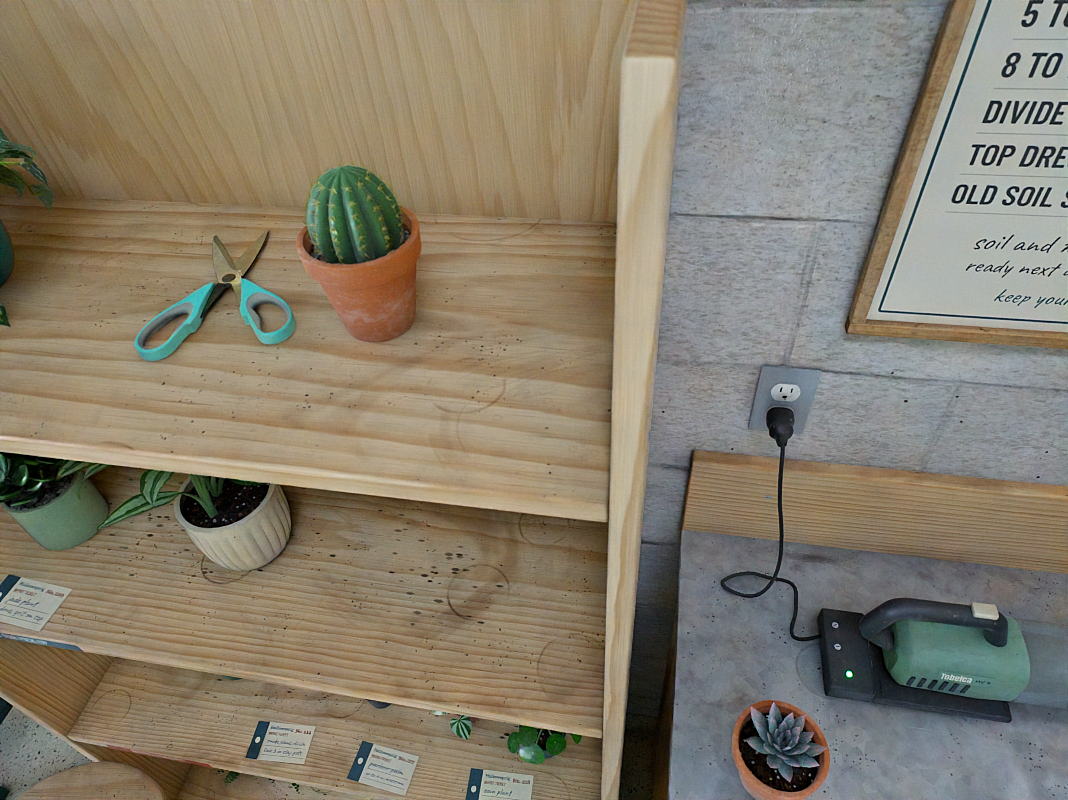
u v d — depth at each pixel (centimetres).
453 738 122.4
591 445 53.6
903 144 65.1
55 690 123.3
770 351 85.3
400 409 57.5
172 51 70.8
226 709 128.2
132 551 100.2
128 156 80.7
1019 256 70.3
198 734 125.4
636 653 146.6
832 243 73.9
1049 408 83.8
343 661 87.0
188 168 80.4
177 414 58.6
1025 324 75.6
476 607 91.0
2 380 62.9
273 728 125.2
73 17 70.2
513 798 115.2
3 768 177.7
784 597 100.3
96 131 79.1
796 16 59.9
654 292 36.0
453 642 87.9
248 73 71.0
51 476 93.8
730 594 101.2
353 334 63.4
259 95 72.5
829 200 70.7
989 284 73.1
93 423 58.5
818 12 59.4
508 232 75.0
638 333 38.1
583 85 65.9
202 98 73.9
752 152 68.7
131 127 77.9
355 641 88.7
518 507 51.8
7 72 75.9
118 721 127.8
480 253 72.5
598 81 65.4
